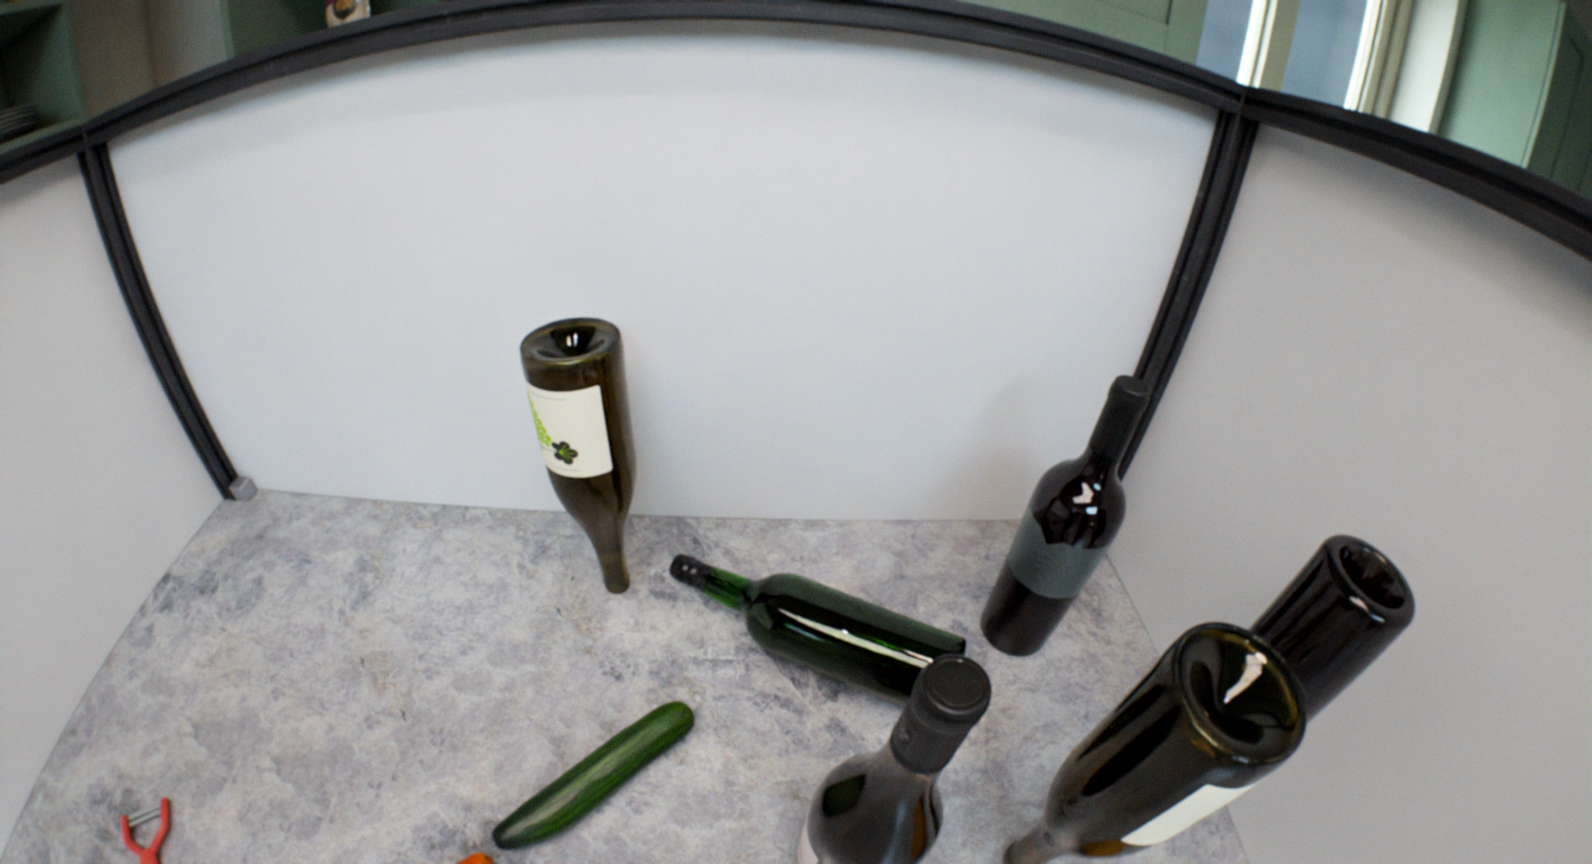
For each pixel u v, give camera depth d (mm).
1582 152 592
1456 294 219
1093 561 443
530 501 659
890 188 459
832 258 497
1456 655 206
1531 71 554
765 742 460
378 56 353
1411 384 262
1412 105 956
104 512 394
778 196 461
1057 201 465
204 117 344
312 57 319
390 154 406
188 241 416
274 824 313
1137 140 426
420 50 357
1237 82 359
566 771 389
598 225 467
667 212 465
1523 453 175
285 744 375
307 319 493
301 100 360
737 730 468
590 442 427
